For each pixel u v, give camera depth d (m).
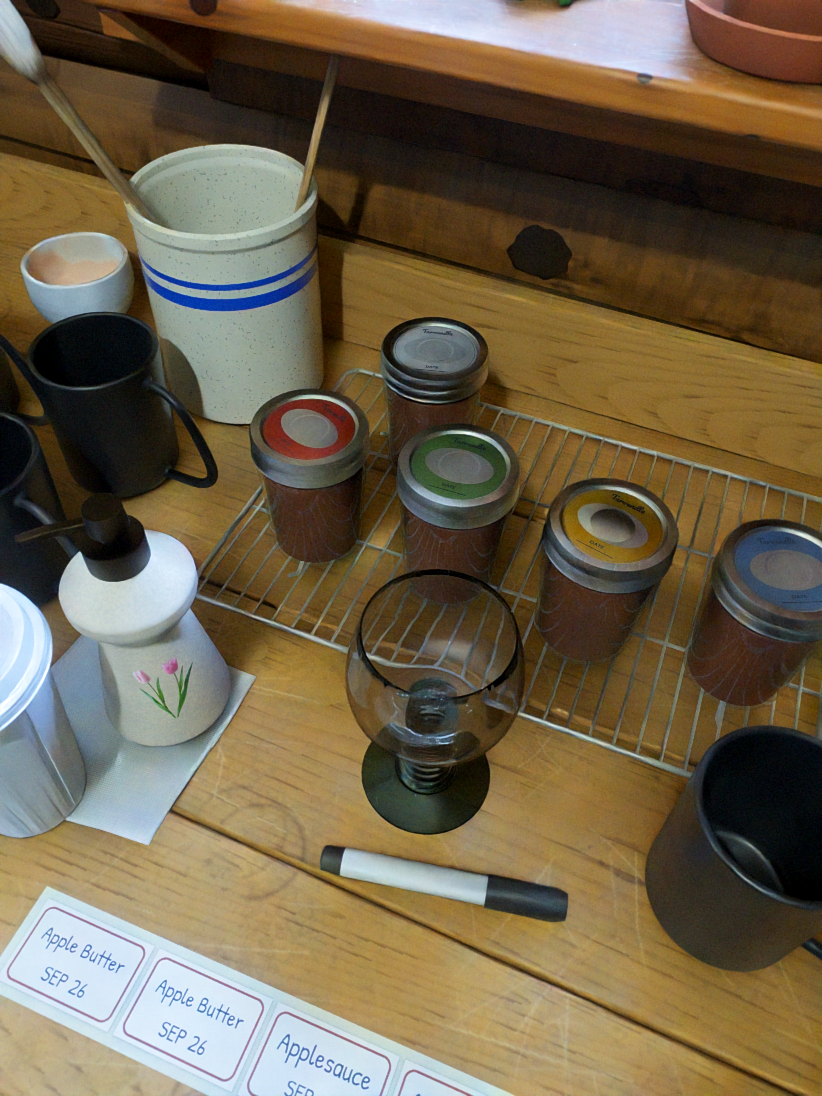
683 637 0.579
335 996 0.432
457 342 0.592
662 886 0.434
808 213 0.594
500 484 0.505
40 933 0.445
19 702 0.382
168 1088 0.404
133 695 0.473
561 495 0.497
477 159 0.673
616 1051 0.419
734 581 0.460
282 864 0.475
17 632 0.391
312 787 0.503
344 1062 0.412
